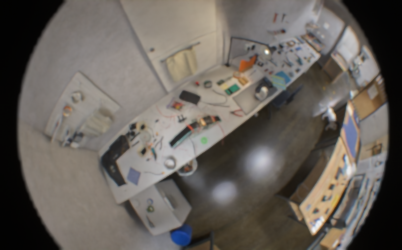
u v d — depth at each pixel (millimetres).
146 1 357
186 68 1029
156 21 526
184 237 1285
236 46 1195
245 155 1710
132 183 997
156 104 1236
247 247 1194
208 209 1508
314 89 1955
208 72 1309
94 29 300
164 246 971
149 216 934
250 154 1707
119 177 988
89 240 268
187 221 1461
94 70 515
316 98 1881
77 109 572
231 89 1187
